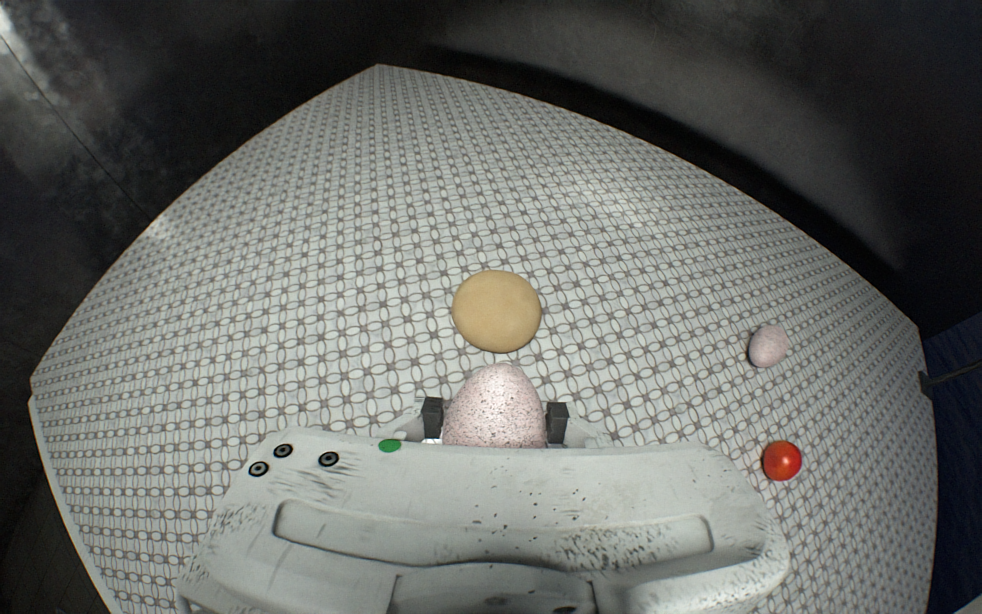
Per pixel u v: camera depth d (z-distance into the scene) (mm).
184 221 498
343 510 85
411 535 81
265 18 986
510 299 371
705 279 463
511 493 96
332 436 117
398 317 411
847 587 206
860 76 309
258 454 101
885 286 533
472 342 378
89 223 786
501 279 387
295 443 110
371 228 486
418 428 151
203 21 797
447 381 373
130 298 407
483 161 576
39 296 649
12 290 526
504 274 397
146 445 295
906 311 512
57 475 236
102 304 397
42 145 484
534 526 83
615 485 97
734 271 476
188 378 350
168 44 734
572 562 73
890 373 376
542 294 436
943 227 325
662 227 514
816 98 407
